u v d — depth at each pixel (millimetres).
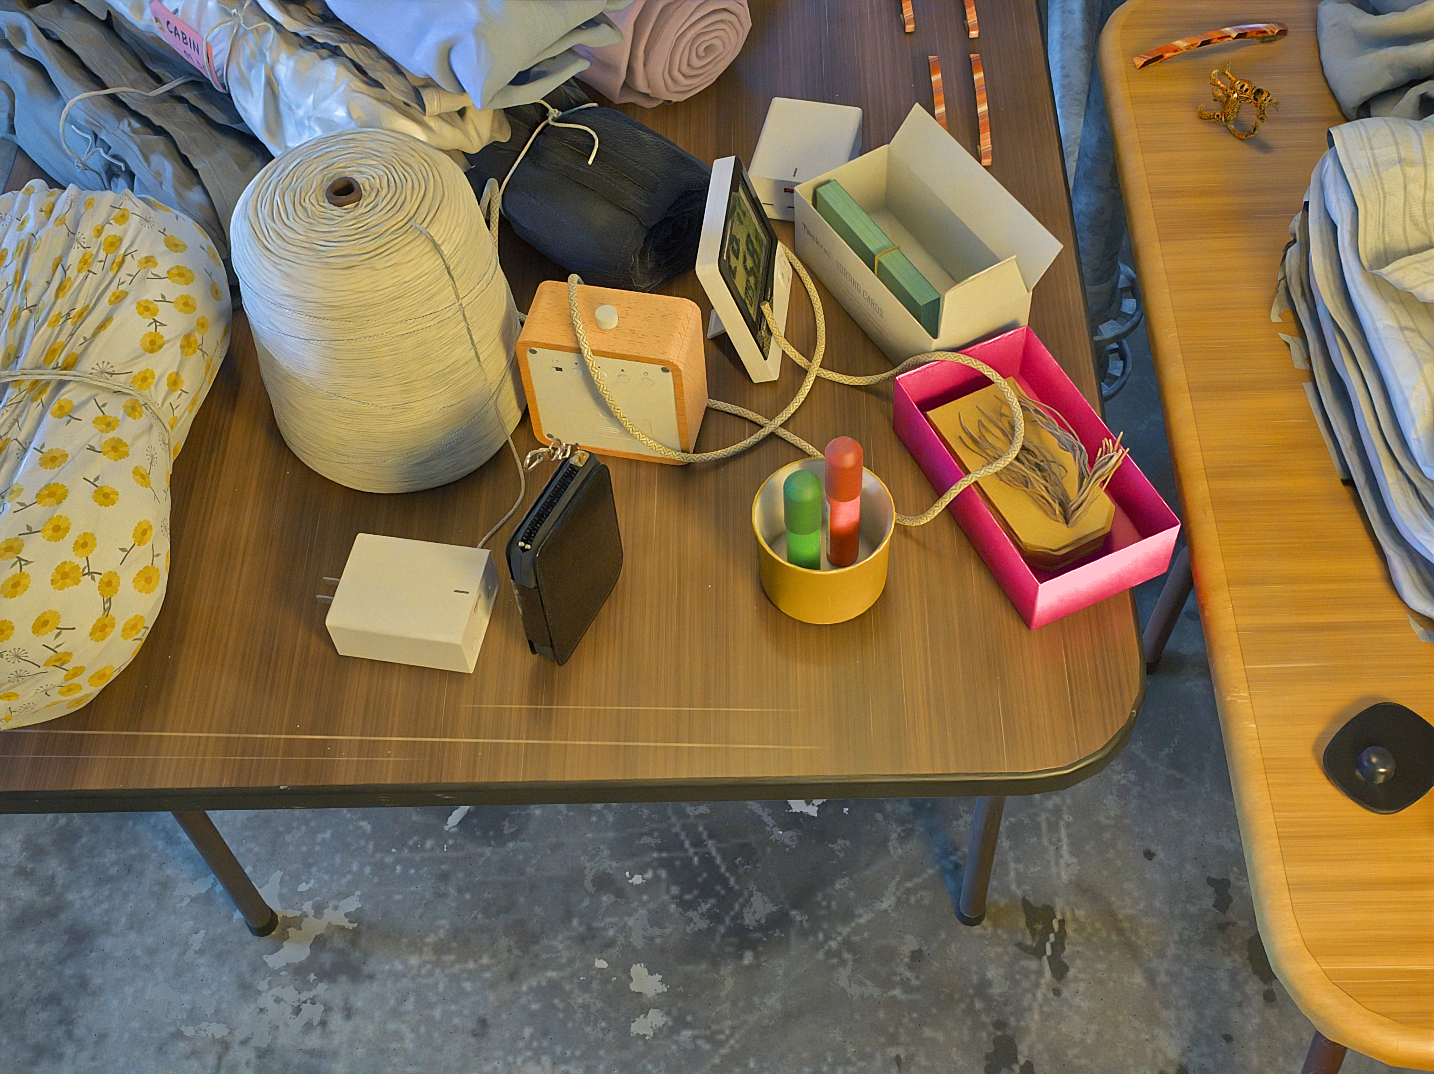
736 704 966
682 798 953
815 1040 1603
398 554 991
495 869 1718
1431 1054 810
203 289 1035
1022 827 1715
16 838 1764
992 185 1075
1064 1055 1583
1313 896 853
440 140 1086
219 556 1043
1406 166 1005
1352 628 940
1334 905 850
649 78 1224
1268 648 936
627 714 966
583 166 1118
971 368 1061
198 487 1074
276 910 1704
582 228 1111
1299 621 944
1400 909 847
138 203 1039
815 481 919
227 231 1109
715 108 1251
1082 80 1820
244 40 1113
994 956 1640
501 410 1048
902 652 980
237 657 1001
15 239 1009
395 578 981
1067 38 1858
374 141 983
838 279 1119
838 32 1293
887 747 946
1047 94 1242
